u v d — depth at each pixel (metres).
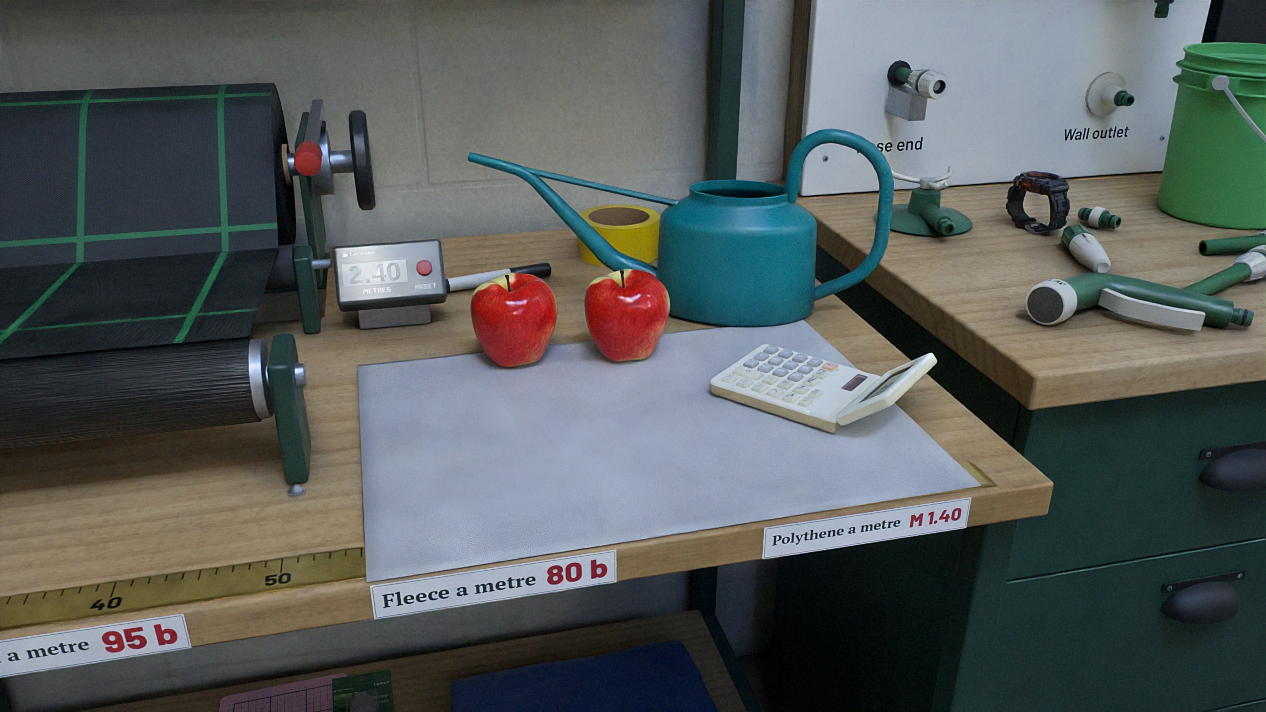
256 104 1.004
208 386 0.686
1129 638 1.067
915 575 1.148
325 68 1.221
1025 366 0.874
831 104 1.296
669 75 1.329
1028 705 1.072
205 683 1.550
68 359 0.679
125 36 1.154
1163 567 1.032
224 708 1.445
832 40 1.260
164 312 0.765
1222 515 1.021
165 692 1.539
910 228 1.202
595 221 1.237
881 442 0.788
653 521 0.690
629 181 1.377
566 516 0.695
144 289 0.824
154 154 0.961
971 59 1.317
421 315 0.997
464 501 0.710
